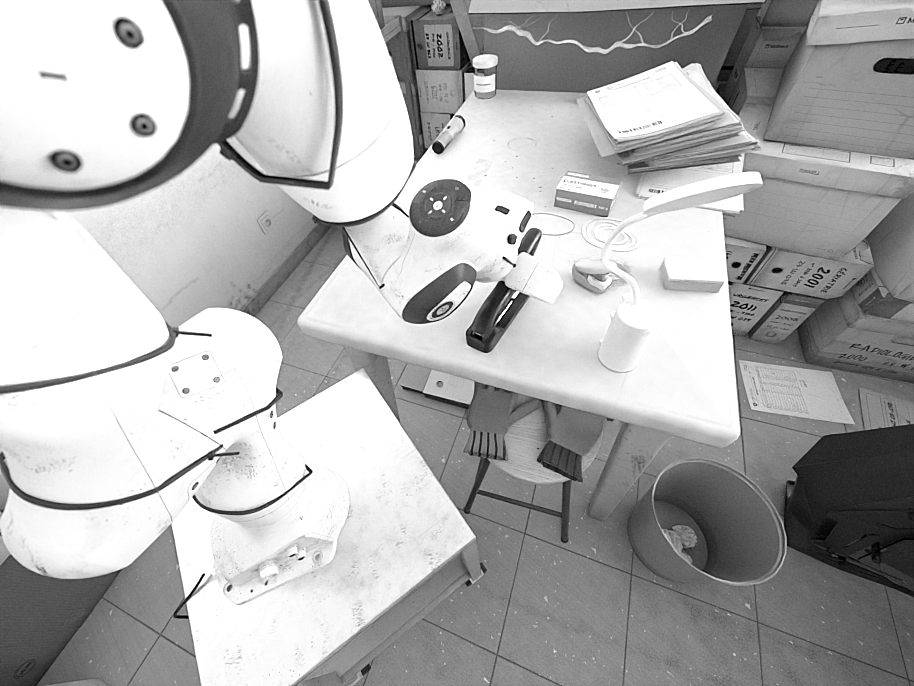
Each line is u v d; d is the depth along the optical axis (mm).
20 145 93
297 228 1945
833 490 847
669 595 1008
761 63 1342
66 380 195
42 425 209
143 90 102
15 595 929
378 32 208
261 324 392
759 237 1185
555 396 624
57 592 1015
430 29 1763
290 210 1871
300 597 543
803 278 1208
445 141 1109
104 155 106
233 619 535
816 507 923
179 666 1018
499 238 462
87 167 106
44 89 87
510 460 819
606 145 863
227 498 410
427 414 1402
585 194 850
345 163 227
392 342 705
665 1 1006
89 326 196
